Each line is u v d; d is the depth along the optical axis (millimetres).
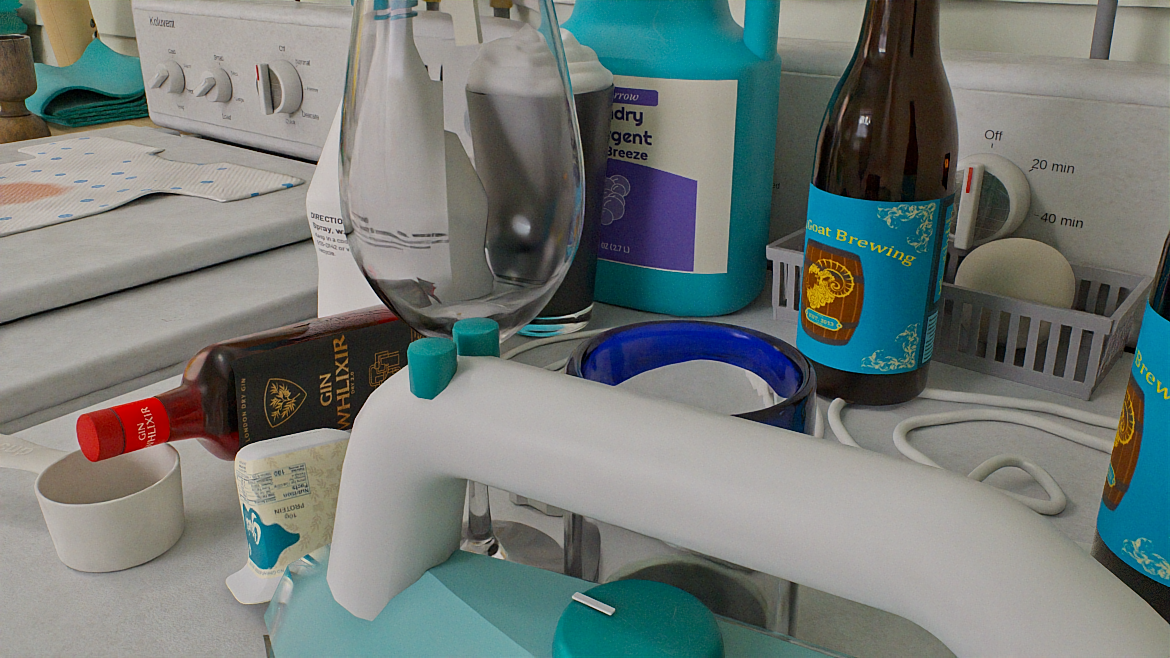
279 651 321
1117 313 516
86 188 870
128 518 386
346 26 971
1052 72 582
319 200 541
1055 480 457
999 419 509
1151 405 339
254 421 435
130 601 377
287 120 1075
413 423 238
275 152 1226
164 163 956
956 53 650
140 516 389
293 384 447
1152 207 561
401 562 264
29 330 630
